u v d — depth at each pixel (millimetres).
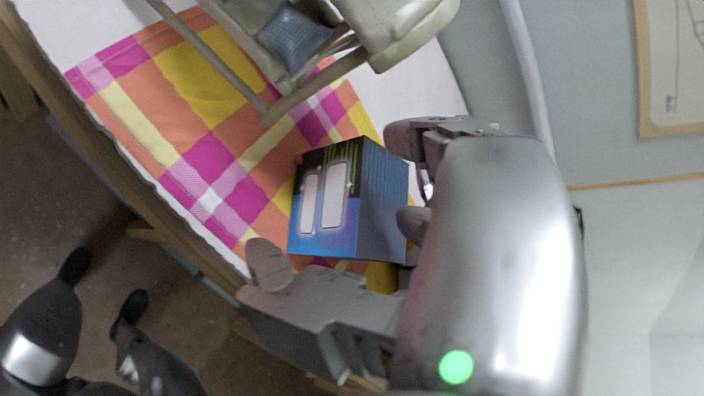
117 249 746
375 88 365
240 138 209
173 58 166
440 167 83
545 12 461
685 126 424
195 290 947
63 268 584
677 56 352
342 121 305
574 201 749
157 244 857
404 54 148
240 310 1082
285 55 184
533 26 496
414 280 56
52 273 574
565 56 504
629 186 614
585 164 656
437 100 540
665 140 480
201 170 183
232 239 199
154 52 155
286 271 91
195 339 914
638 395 821
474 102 705
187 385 352
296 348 76
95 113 127
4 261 466
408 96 439
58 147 609
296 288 83
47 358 181
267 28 175
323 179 223
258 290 85
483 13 530
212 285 968
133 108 146
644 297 839
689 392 680
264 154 225
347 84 318
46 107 573
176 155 170
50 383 177
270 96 233
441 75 582
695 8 276
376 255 204
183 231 236
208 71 188
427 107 494
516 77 601
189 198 175
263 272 93
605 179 648
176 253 866
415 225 170
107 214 730
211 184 189
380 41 142
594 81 503
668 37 342
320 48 207
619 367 968
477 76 650
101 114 130
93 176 699
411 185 416
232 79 190
